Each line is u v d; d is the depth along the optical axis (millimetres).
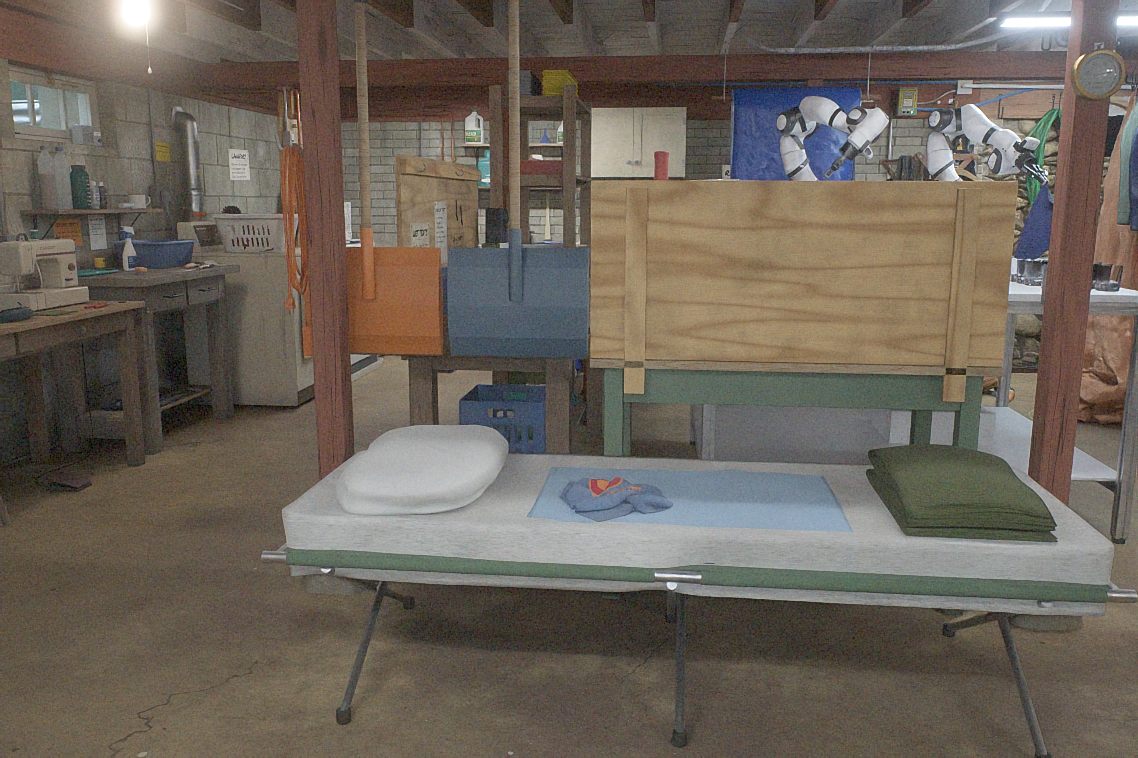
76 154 4699
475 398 3815
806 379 2675
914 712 2223
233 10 4447
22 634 2607
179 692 2304
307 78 2668
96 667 2425
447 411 5406
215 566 3103
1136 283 4845
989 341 2568
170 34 5365
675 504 2246
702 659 2482
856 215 2547
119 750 2058
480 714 2212
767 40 6077
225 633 2622
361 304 2944
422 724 2169
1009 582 1954
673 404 5609
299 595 2877
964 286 2535
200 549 3254
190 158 5627
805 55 5423
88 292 4123
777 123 4255
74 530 3435
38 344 3570
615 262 2645
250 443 4680
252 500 3789
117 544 3297
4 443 4228
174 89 5584
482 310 2904
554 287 2867
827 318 2607
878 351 2607
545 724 2171
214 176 6097
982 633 2632
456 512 2190
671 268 2630
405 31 5788
